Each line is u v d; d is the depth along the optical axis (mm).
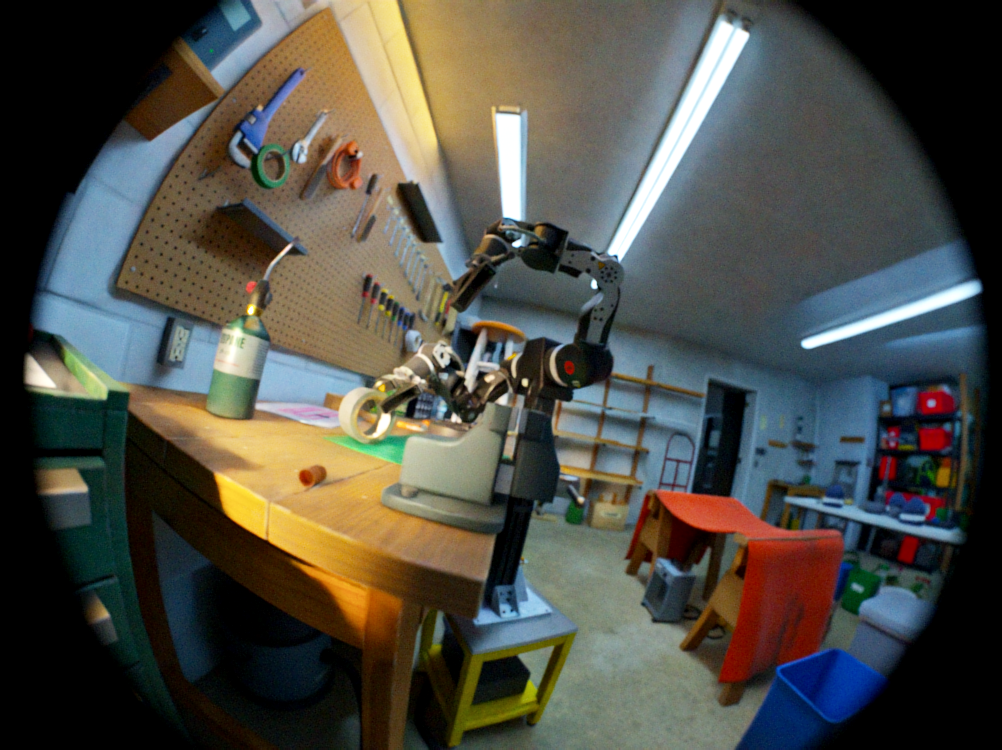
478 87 996
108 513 92
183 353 410
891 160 437
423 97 1036
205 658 394
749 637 695
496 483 328
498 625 634
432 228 1473
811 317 1971
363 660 215
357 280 1071
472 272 498
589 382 641
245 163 390
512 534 746
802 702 295
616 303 552
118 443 108
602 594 1615
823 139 615
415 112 1038
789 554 804
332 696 546
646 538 1814
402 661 239
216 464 208
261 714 361
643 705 689
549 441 316
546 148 1338
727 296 2264
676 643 1079
